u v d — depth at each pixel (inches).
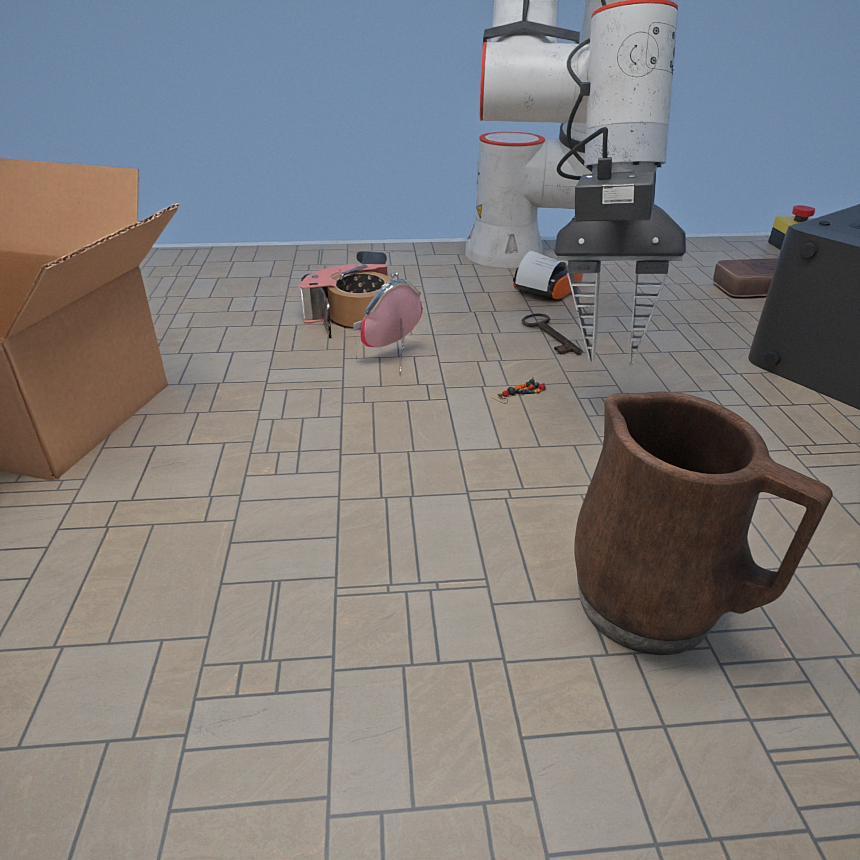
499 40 29.34
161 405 32.44
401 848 15.90
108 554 23.97
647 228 26.24
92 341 28.36
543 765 17.63
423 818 16.48
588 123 26.00
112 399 30.09
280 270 47.87
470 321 40.90
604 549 19.31
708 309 42.78
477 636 21.10
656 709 19.03
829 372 33.29
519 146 44.69
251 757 17.73
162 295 43.84
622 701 19.23
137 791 16.96
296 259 49.81
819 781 17.34
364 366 35.95
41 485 27.21
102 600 22.18
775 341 35.03
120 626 21.29
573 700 19.24
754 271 44.11
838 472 28.46
